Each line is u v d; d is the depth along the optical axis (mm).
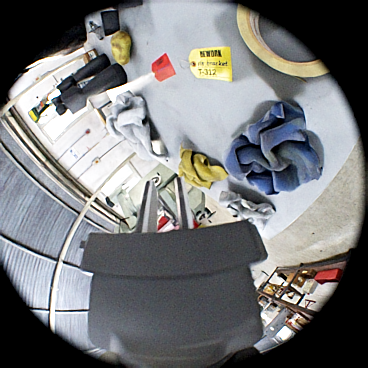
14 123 739
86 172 2332
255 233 56
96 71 284
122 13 81
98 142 2175
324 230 591
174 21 80
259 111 128
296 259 1168
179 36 104
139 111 362
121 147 2610
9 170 759
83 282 1838
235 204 291
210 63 121
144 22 97
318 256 722
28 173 1087
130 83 321
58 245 1579
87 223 2269
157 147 590
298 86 61
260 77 90
